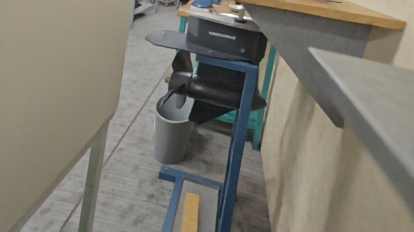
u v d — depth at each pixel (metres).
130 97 1.967
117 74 0.699
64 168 0.575
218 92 0.978
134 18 3.984
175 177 1.352
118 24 0.640
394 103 0.204
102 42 0.584
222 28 0.937
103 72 0.621
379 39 0.608
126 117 1.754
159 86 2.164
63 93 0.494
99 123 0.665
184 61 1.082
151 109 1.864
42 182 0.505
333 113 0.695
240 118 0.937
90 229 0.811
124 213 1.202
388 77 0.255
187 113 1.609
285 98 1.267
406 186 0.140
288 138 1.142
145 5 4.241
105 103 0.670
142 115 1.792
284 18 0.666
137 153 1.494
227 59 0.907
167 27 3.785
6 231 0.451
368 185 0.585
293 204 0.999
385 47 0.583
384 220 0.532
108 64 0.635
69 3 0.452
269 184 1.365
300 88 1.070
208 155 1.554
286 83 1.287
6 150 0.405
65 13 0.448
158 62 2.594
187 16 1.543
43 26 0.409
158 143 1.437
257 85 2.175
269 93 1.648
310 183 0.869
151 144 1.565
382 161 0.158
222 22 0.921
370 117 0.176
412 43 0.513
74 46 0.491
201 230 1.146
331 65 0.256
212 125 1.802
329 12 0.549
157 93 2.062
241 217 1.266
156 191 1.308
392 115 0.185
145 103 1.929
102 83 0.629
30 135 0.442
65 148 0.547
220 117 1.665
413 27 0.517
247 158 1.589
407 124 0.178
